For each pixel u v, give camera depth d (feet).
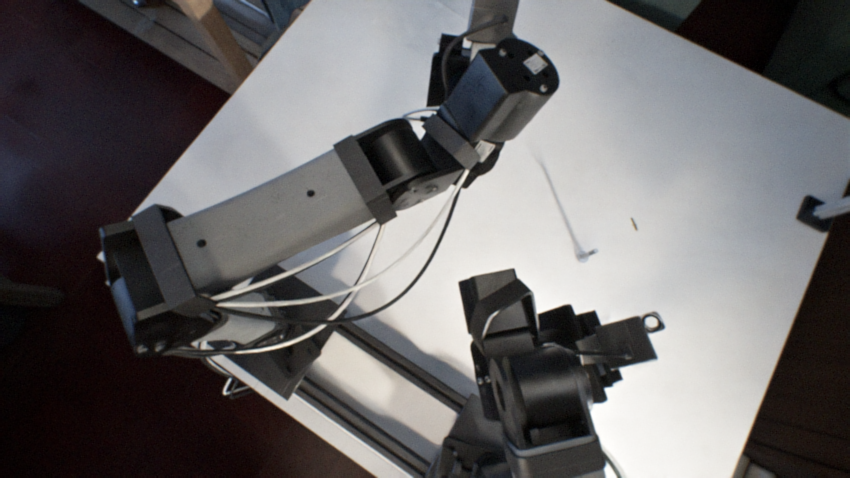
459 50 1.316
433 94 1.428
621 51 2.964
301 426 4.533
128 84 5.601
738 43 5.750
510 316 1.177
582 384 0.910
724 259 2.585
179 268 0.917
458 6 3.061
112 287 1.100
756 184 2.709
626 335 1.194
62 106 5.519
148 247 0.932
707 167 2.740
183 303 0.905
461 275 2.562
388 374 2.418
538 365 0.945
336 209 1.010
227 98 5.546
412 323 2.490
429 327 2.484
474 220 2.651
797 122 2.821
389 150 1.046
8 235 5.077
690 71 2.922
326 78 2.912
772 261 2.582
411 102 2.864
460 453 2.174
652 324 2.487
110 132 5.423
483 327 1.151
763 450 3.667
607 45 2.976
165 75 5.635
